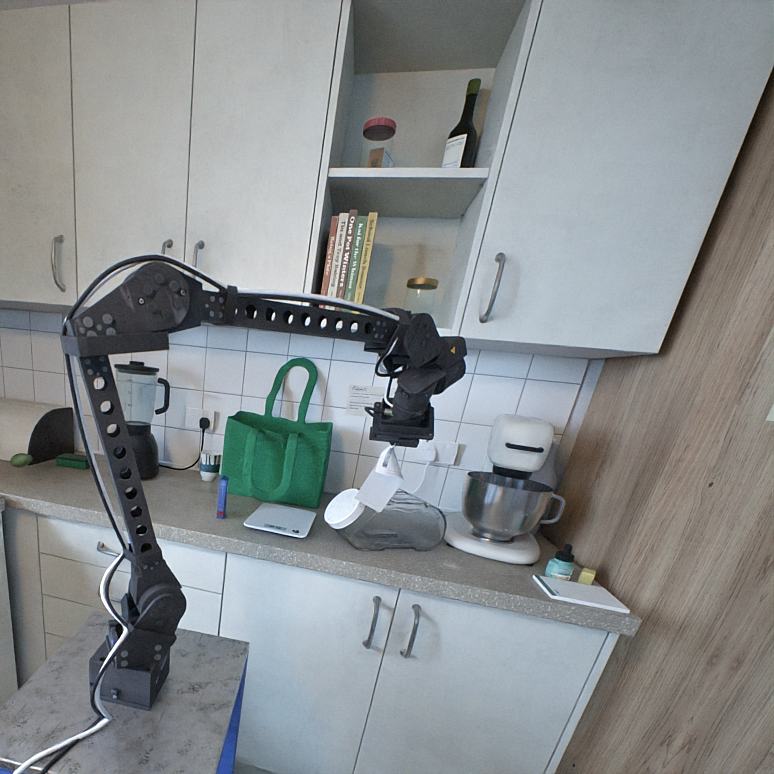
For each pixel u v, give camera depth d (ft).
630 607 3.359
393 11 3.173
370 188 3.543
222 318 1.696
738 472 2.925
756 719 3.362
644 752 3.675
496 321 3.374
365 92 3.896
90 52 3.555
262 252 3.666
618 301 3.141
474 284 3.340
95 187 3.865
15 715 1.949
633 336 3.179
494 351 4.299
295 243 3.580
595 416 4.053
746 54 2.629
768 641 3.180
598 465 3.864
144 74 3.501
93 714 1.998
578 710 3.287
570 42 2.811
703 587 3.186
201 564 3.788
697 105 2.746
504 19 3.141
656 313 3.105
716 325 2.841
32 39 3.640
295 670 3.863
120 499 1.778
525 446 3.273
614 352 3.363
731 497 2.977
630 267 3.067
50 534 4.138
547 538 4.528
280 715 4.061
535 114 2.958
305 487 4.449
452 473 4.747
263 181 3.506
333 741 3.989
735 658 3.272
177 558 3.836
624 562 3.308
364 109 3.934
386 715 3.753
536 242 3.164
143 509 1.836
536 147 3.008
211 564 3.761
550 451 4.131
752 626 3.178
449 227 4.031
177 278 1.506
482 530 3.709
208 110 3.458
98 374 1.579
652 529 3.160
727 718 3.416
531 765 3.530
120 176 3.782
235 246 3.707
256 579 3.687
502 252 3.234
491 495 3.482
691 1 2.623
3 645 4.253
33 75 3.722
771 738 3.375
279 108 3.330
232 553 3.528
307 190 3.444
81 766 1.744
